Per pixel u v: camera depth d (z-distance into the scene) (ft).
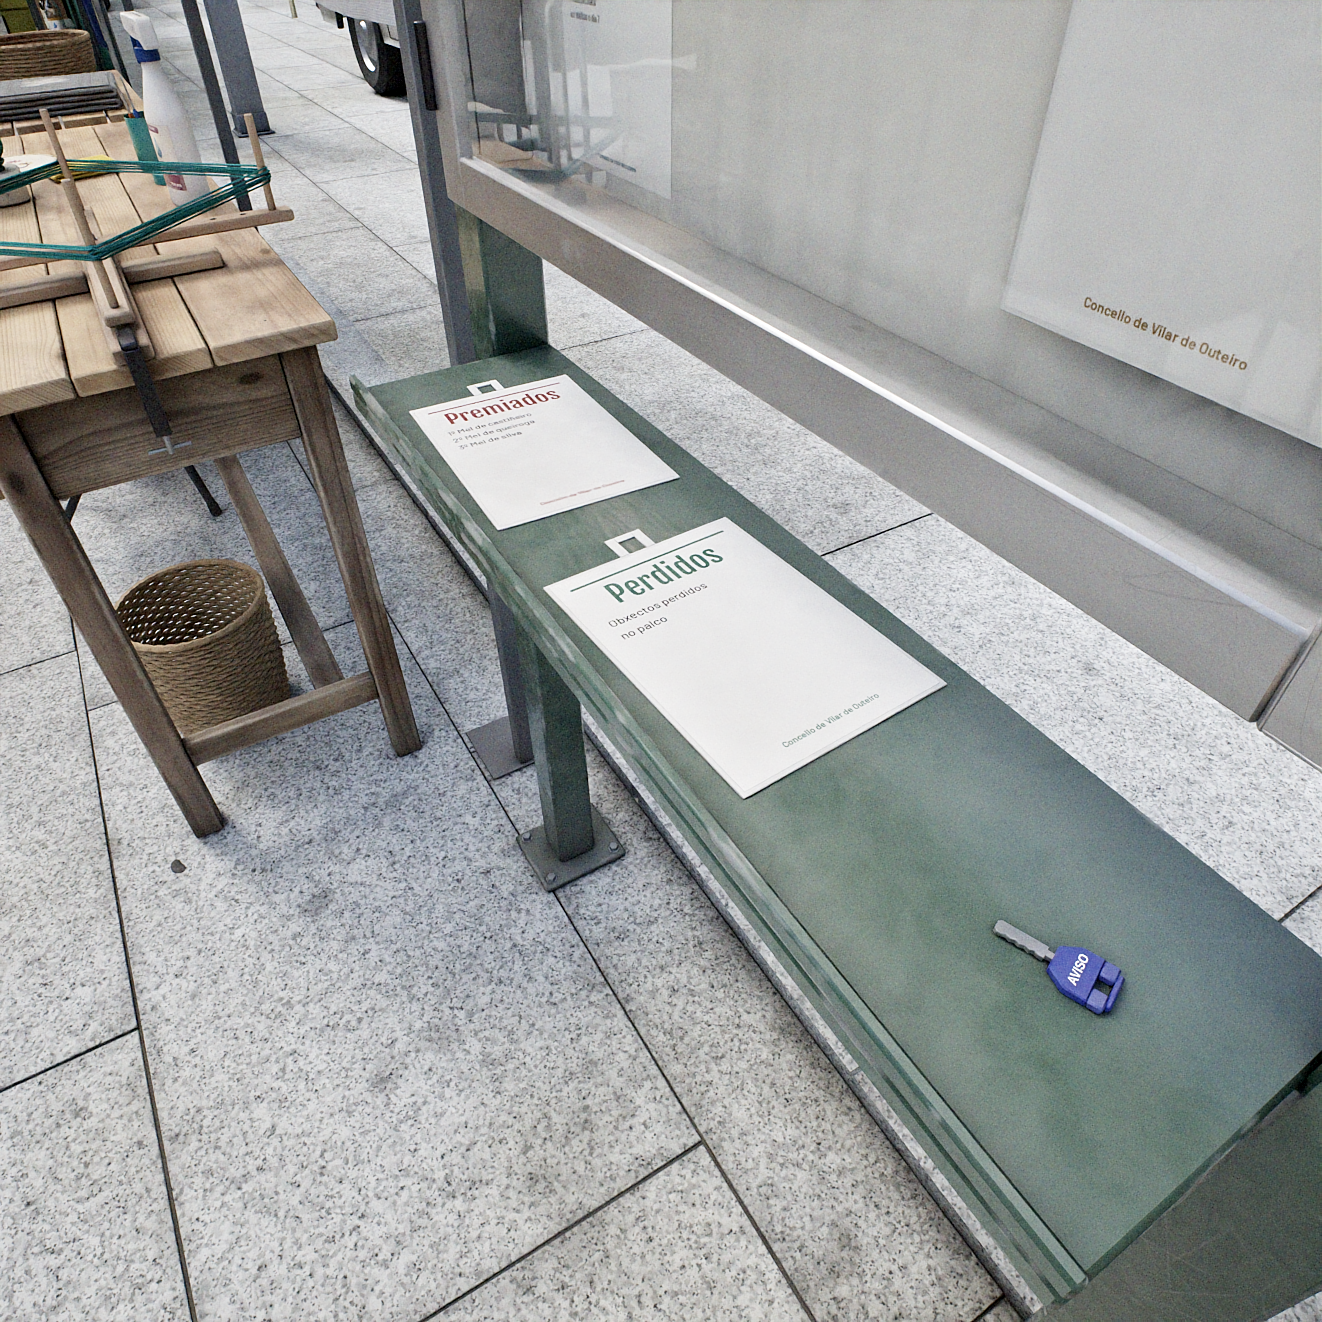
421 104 2.953
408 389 2.623
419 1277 3.269
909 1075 1.087
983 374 1.373
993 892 1.336
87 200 4.929
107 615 3.813
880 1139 3.633
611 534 2.051
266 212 4.016
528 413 2.491
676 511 2.123
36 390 3.130
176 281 3.906
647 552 1.987
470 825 4.843
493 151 2.357
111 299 3.258
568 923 4.394
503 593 1.922
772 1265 3.299
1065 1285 0.929
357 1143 3.623
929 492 1.236
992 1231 1.028
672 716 1.606
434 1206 3.450
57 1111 3.701
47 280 3.745
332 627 6.107
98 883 4.554
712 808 1.457
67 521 3.582
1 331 3.494
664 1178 3.528
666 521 2.091
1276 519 1.065
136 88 20.377
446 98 2.213
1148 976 1.231
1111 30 0.981
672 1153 3.598
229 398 3.611
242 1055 3.894
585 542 2.027
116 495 7.400
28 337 3.443
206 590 5.327
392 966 4.220
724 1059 3.886
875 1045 1.125
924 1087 1.076
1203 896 1.327
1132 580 1.003
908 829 1.424
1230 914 1.303
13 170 4.833
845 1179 3.520
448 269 3.318
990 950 1.264
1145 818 1.438
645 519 2.097
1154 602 0.988
